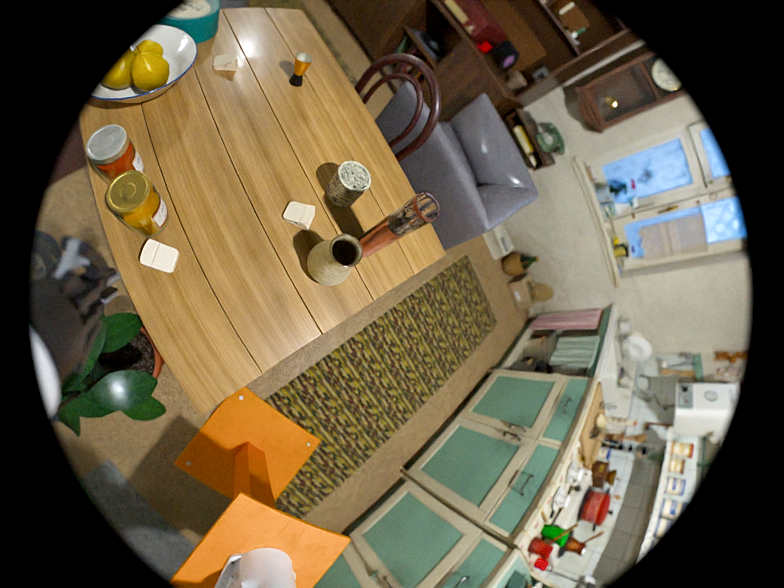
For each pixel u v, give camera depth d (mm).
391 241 451
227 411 928
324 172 529
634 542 599
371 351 1359
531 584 693
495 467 1044
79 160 613
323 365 1208
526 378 1516
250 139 441
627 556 565
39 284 80
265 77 462
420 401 1493
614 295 1605
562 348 1539
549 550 629
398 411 1402
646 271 1377
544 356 1828
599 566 608
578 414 1032
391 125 929
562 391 1231
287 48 497
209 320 380
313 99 529
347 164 472
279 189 470
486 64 1091
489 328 1931
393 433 1366
